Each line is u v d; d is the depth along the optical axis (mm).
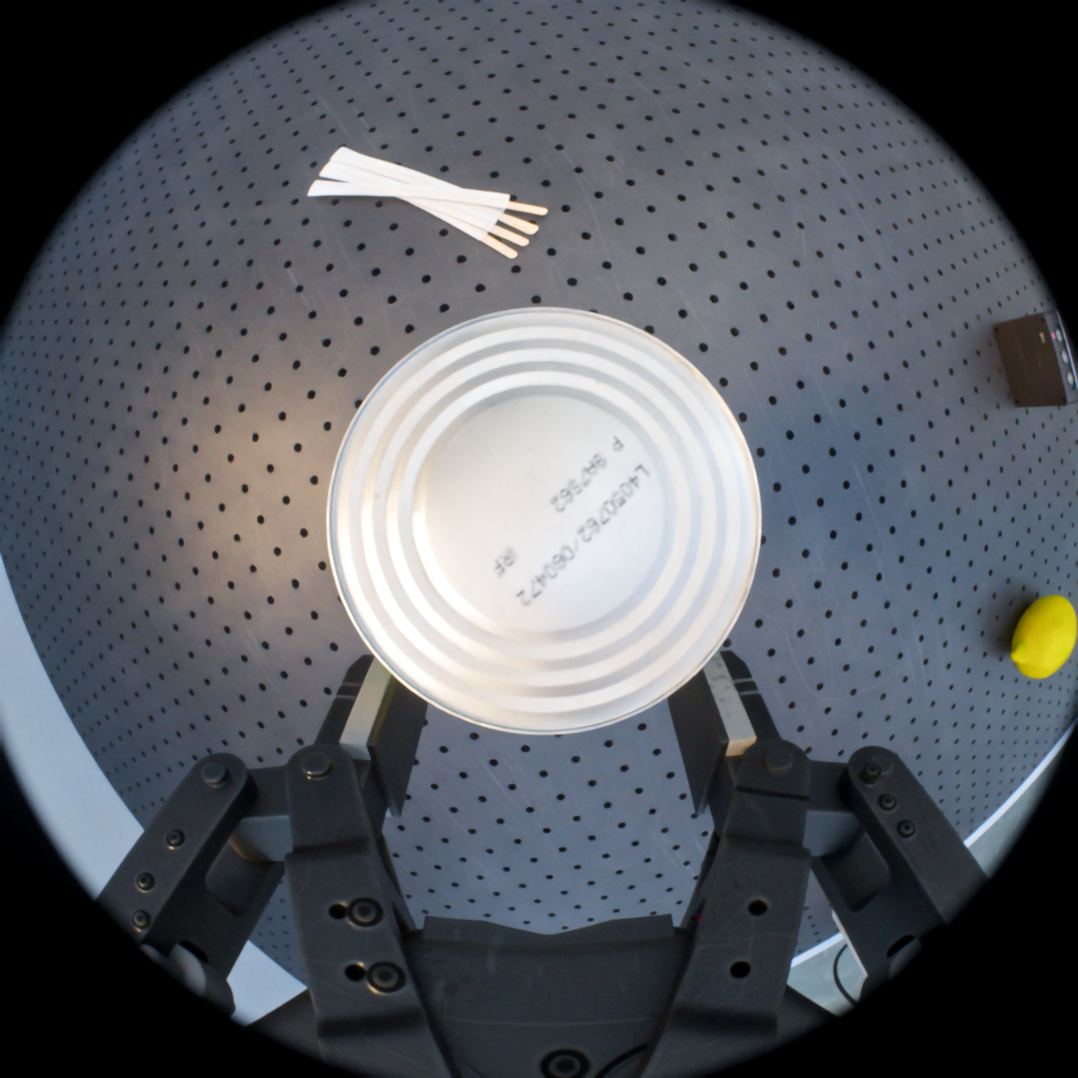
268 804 68
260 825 66
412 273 294
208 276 294
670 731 331
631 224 286
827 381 296
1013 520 304
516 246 290
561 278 293
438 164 282
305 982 399
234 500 317
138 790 361
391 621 86
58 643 342
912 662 322
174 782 355
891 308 285
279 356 303
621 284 292
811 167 271
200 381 305
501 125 276
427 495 87
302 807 64
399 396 89
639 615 85
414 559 87
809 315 290
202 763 68
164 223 286
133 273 292
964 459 298
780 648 321
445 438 88
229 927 53
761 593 317
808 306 289
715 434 88
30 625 342
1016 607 313
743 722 81
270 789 71
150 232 289
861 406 297
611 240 288
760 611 318
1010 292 272
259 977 355
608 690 84
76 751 341
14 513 325
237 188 283
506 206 279
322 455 311
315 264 293
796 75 253
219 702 339
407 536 87
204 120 269
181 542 325
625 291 293
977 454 297
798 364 295
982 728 331
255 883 65
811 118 262
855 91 250
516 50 262
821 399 298
